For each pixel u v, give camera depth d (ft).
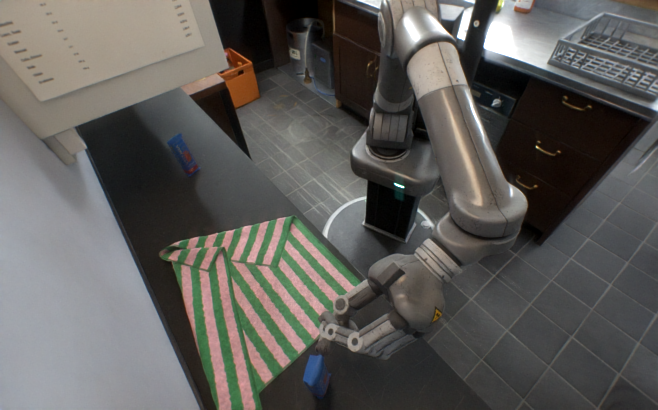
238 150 2.909
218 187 2.618
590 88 3.967
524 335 4.904
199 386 1.683
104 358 1.028
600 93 3.912
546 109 4.568
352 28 6.920
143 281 2.059
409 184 3.159
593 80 4.037
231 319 1.892
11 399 0.614
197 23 1.980
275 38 10.030
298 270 2.088
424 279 1.305
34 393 0.676
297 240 2.240
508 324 5.018
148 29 1.834
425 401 1.594
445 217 1.408
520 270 5.601
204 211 2.459
